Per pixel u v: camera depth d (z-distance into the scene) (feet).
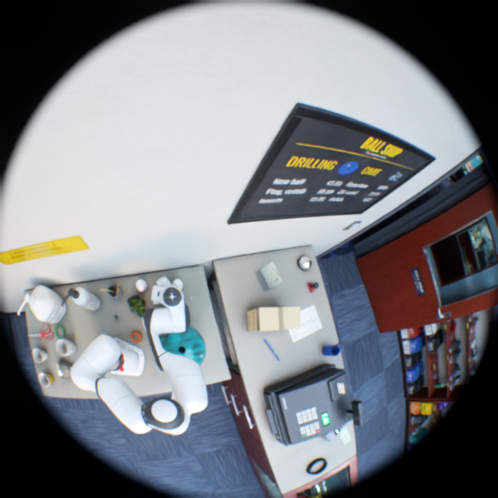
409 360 7.699
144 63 0.665
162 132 1.144
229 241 3.277
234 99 1.053
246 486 4.631
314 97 1.117
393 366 8.002
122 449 4.090
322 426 2.826
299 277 4.269
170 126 1.121
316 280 4.366
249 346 3.572
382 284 7.827
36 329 2.514
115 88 0.729
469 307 4.334
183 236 2.691
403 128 1.447
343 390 2.942
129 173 1.381
